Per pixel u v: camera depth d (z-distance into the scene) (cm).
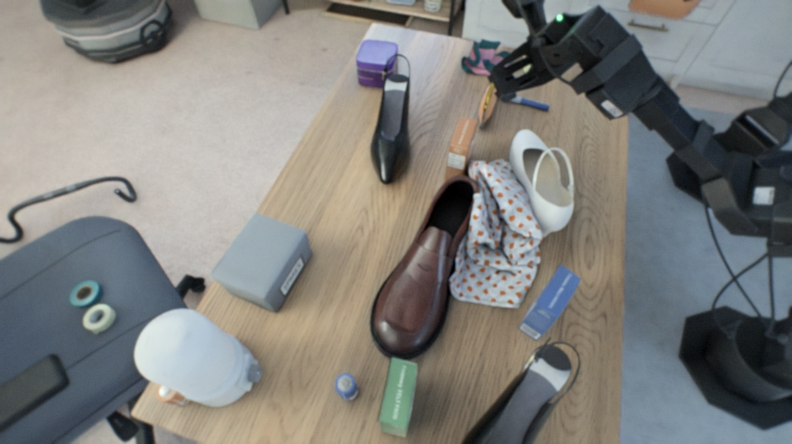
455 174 70.8
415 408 53.4
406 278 57.1
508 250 62.3
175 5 244.0
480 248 64.1
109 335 87.4
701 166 48.7
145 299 93.0
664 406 69.7
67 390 80.8
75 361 84.6
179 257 151.0
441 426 52.2
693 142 47.3
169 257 151.0
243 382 51.2
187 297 142.3
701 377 71.3
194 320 43.5
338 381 50.7
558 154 77.1
